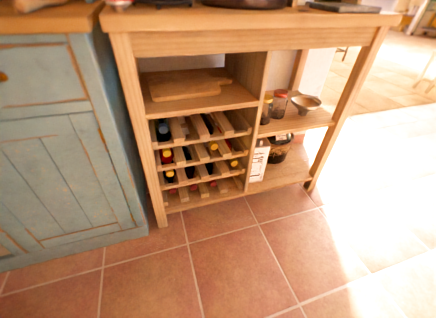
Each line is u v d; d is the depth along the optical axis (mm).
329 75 2849
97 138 636
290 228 1067
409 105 2213
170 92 770
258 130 904
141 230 970
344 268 926
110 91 659
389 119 1968
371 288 869
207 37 590
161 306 798
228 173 1002
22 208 712
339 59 3461
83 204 781
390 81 2749
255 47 648
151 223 1063
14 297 804
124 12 513
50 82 513
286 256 958
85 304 795
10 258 830
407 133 1791
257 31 621
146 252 951
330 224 1093
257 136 885
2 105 512
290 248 987
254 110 829
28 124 556
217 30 587
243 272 900
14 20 415
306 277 893
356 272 915
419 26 5383
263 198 1208
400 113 2068
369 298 841
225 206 1157
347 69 3070
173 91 777
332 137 1017
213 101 765
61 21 437
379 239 1037
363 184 1318
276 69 1194
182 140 807
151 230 1034
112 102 660
